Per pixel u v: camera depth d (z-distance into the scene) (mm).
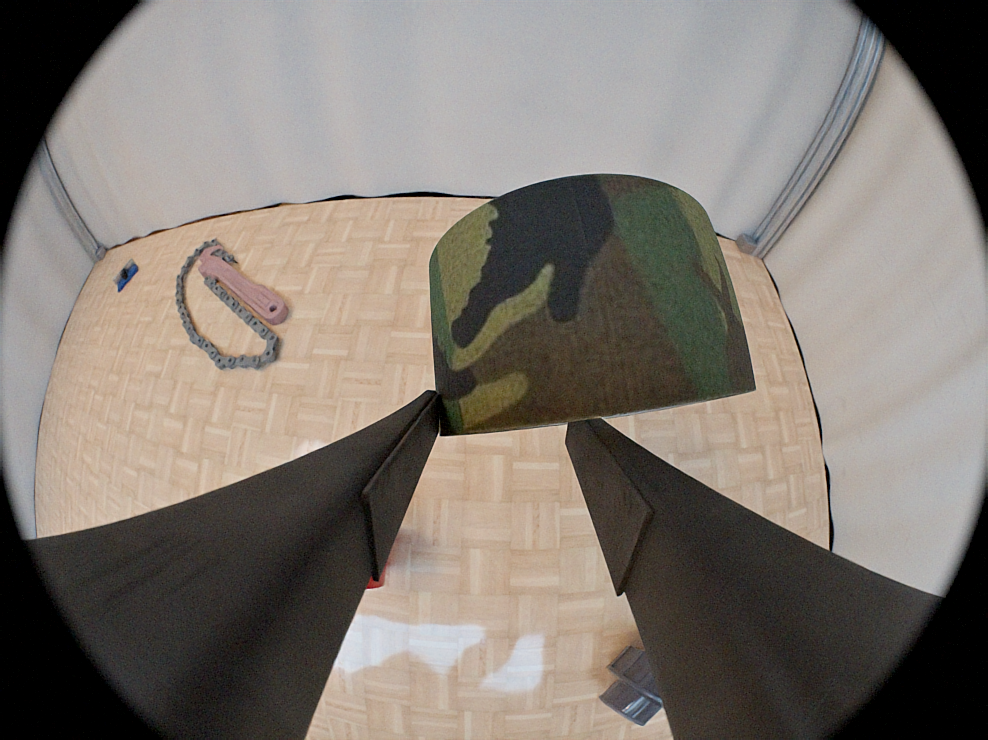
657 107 336
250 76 263
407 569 278
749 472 334
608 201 77
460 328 92
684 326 71
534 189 83
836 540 277
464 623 258
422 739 186
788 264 447
